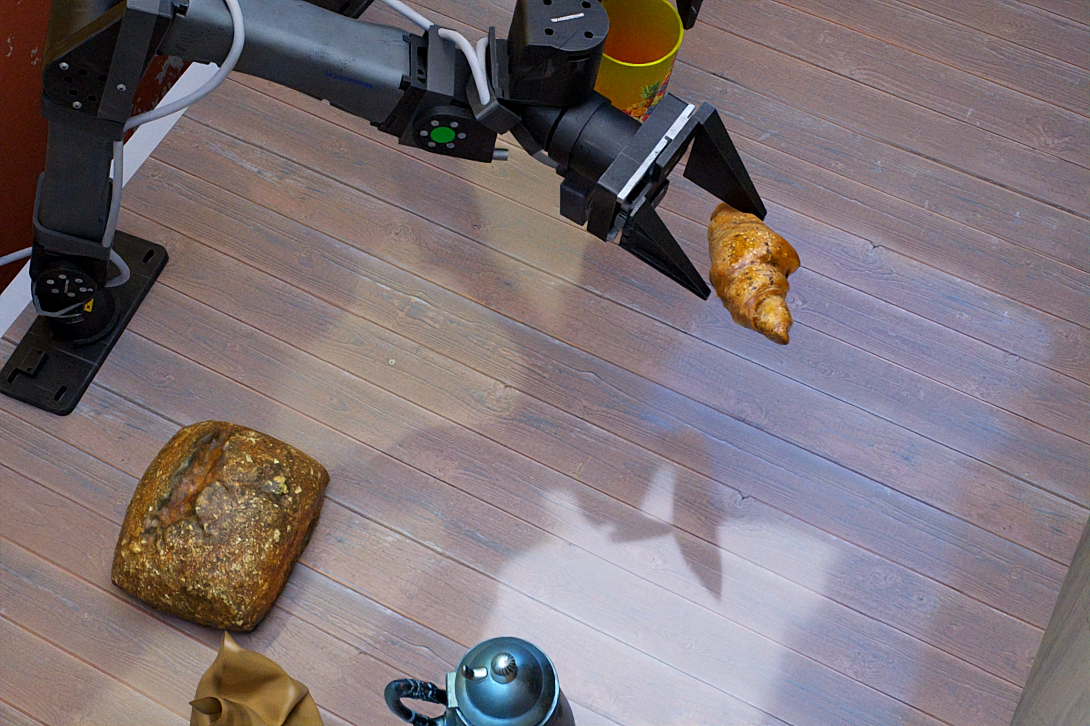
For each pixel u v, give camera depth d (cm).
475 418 133.7
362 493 130.2
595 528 128.4
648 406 134.2
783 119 150.0
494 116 109.5
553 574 126.4
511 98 110.9
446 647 123.3
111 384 135.6
